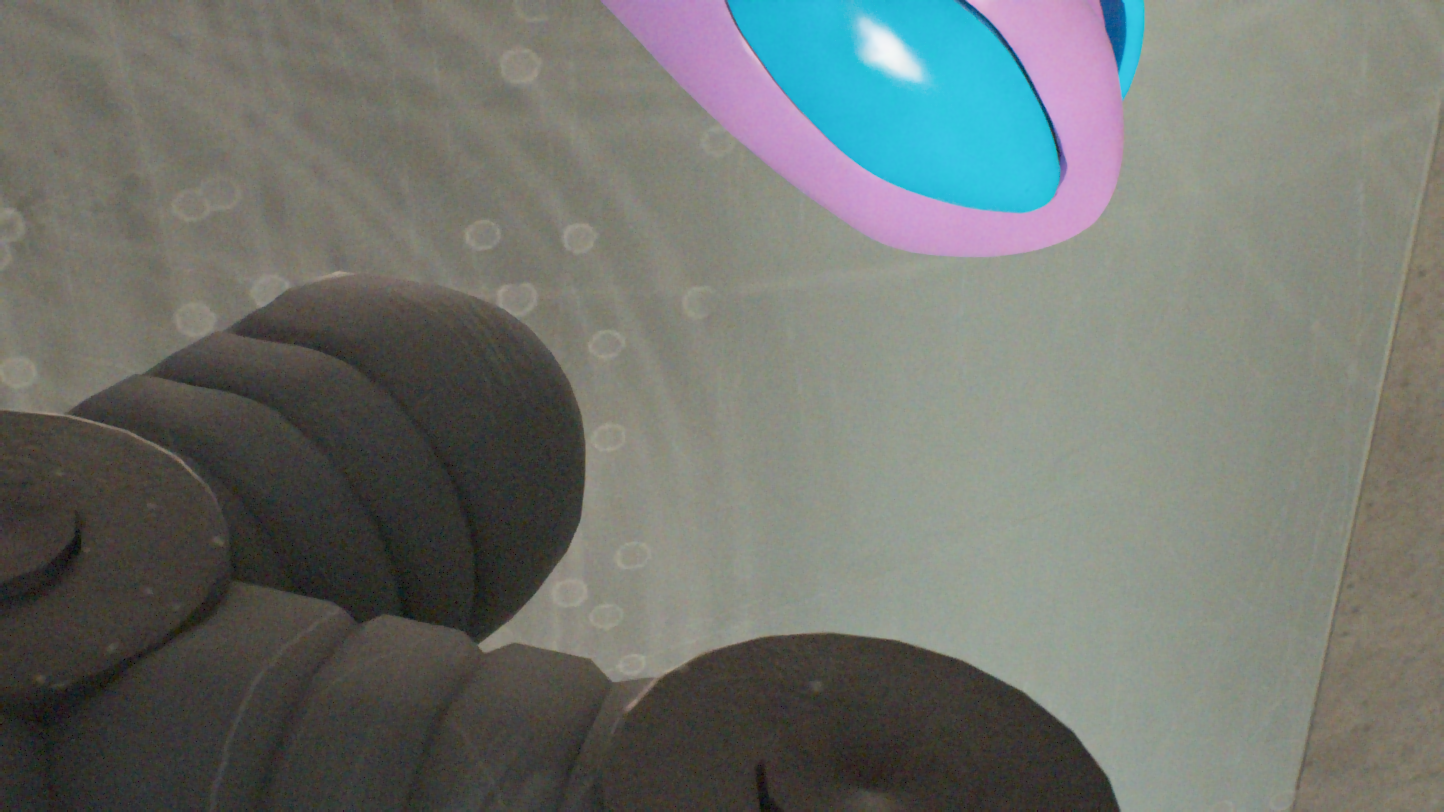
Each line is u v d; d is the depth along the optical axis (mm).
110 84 263
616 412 308
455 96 273
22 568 69
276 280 284
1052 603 349
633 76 277
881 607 342
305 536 77
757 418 314
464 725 66
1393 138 307
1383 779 1677
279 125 271
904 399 317
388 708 66
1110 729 370
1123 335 318
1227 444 336
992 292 309
